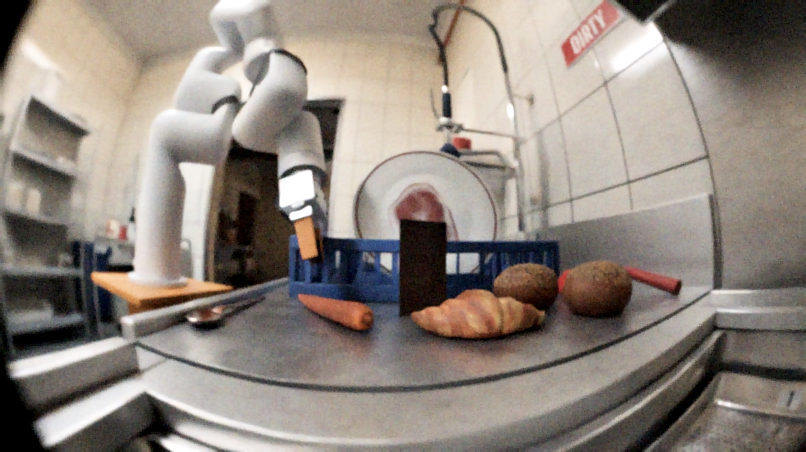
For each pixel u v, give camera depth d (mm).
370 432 85
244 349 145
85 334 627
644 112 384
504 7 942
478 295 227
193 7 1130
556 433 93
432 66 2074
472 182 583
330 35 1910
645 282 311
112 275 214
